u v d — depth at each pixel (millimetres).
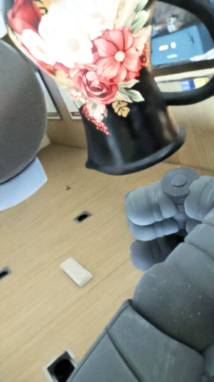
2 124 370
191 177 126
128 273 2363
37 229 3528
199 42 1850
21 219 3918
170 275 82
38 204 4088
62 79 217
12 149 379
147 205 128
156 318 79
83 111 232
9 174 385
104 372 78
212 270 80
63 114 5132
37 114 389
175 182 127
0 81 366
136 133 224
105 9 180
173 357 75
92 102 220
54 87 4854
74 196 3851
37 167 407
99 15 181
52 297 2483
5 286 2865
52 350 2055
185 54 1972
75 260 2764
